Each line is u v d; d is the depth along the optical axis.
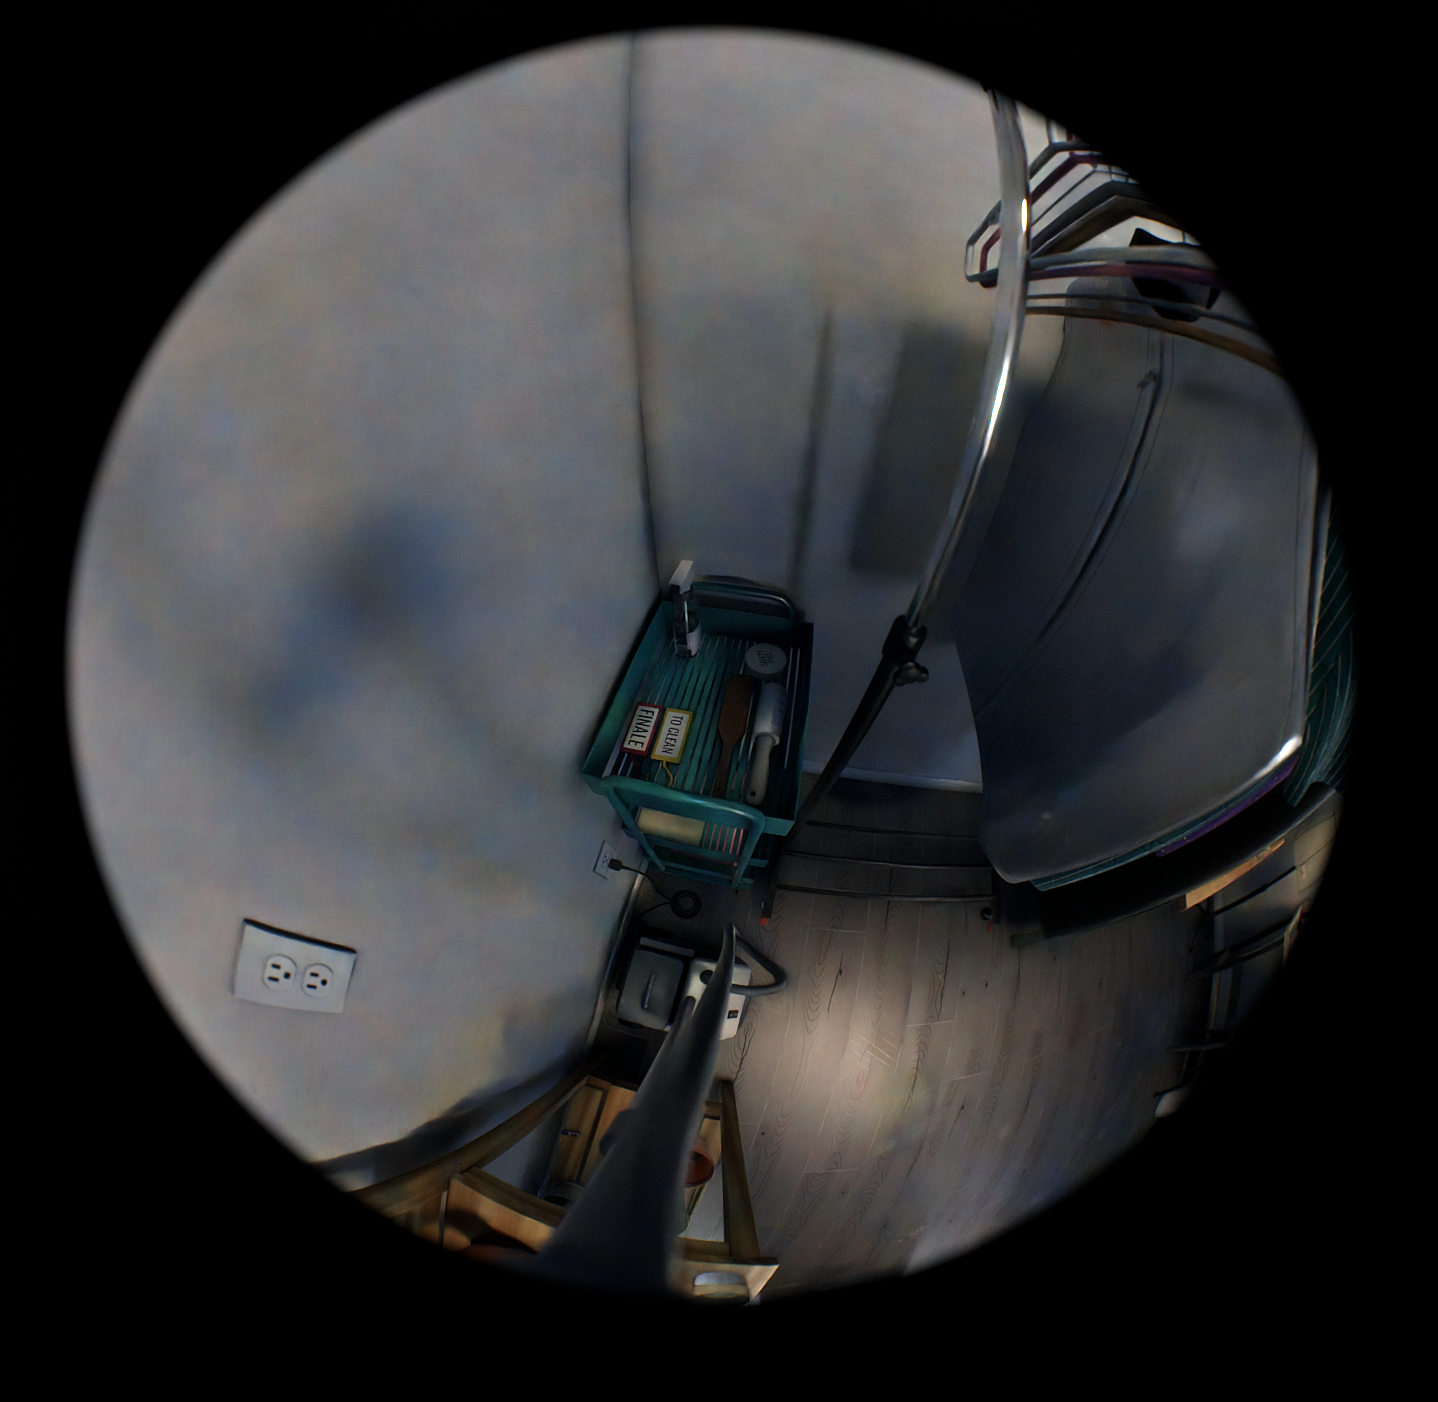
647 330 0.418
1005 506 0.371
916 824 1.148
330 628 0.156
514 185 0.095
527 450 0.310
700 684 0.736
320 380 0.087
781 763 0.622
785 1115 0.509
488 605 0.316
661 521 0.695
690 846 0.727
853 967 0.844
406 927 0.209
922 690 0.874
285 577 0.115
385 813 0.208
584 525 0.460
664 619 0.823
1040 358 0.275
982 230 0.112
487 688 0.334
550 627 0.433
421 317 0.129
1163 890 0.198
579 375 0.343
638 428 0.536
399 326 0.118
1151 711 0.132
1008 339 0.124
